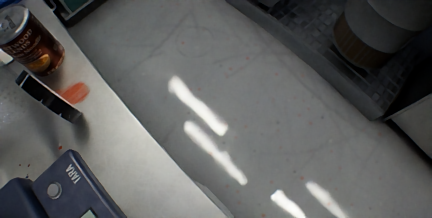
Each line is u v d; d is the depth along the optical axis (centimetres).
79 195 29.5
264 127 129.3
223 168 122.2
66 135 36.0
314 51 132.1
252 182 119.8
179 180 33.8
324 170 121.1
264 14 139.6
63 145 35.4
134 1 160.2
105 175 34.0
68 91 38.6
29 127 36.4
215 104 133.8
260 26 151.5
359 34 110.3
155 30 151.0
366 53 115.5
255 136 127.7
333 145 125.5
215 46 146.4
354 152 124.0
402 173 119.1
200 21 153.0
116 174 34.0
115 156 34.9
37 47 33.7
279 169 121.8
